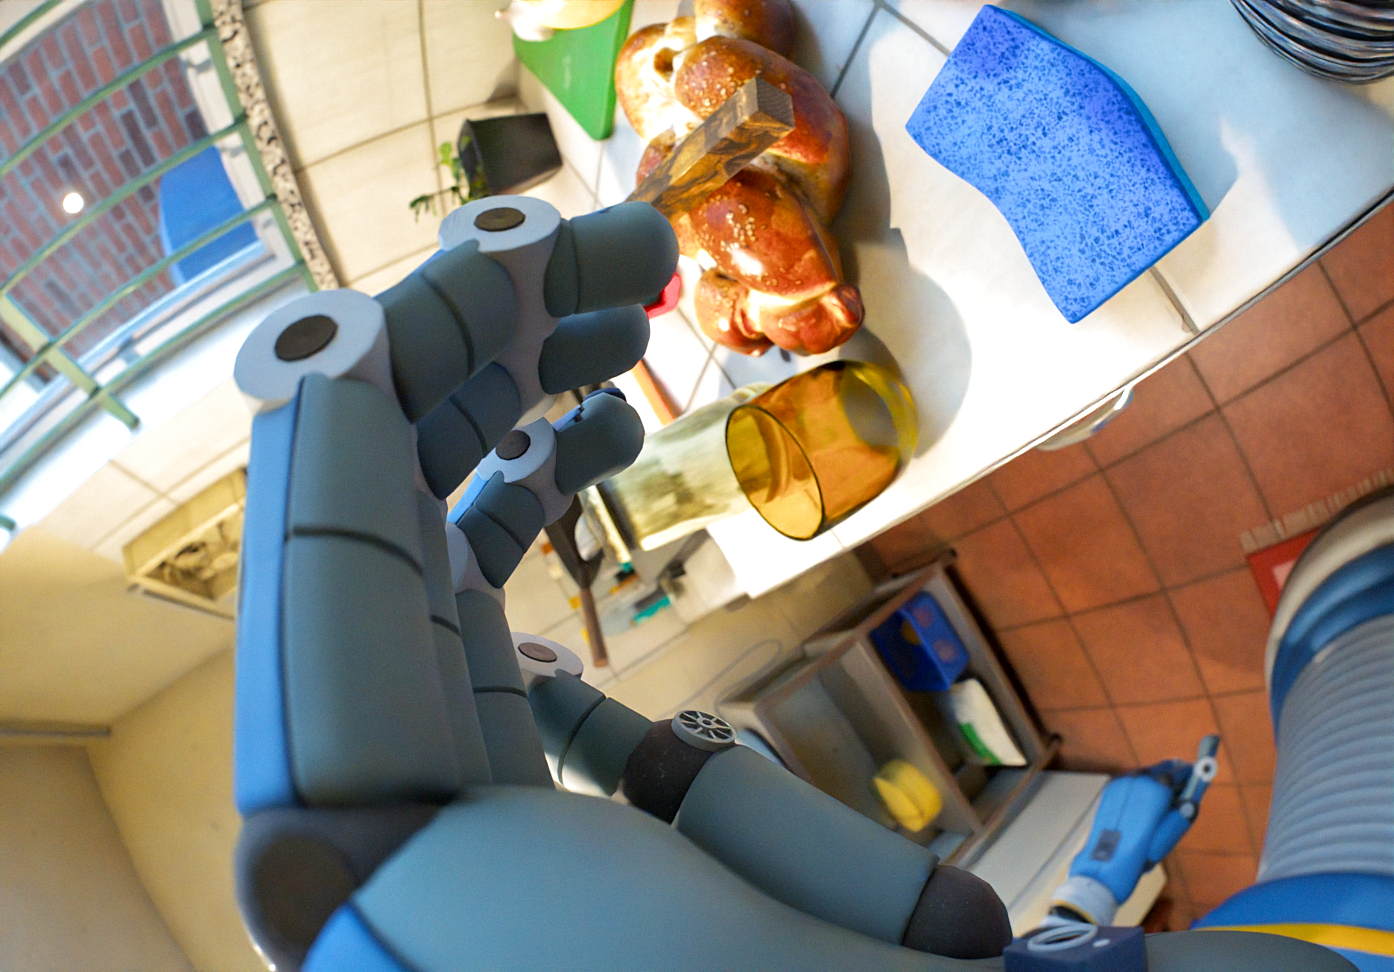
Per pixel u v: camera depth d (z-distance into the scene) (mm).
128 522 581
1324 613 471
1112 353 178
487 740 105
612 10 258
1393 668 301
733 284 284
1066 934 58
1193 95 100
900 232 238
